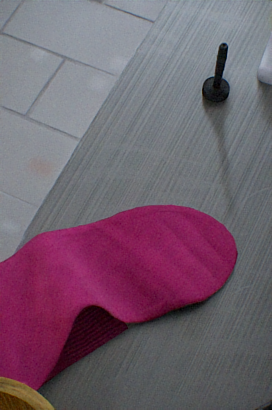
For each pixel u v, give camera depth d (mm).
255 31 579
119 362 460
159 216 499
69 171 518
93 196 510
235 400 452
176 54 566
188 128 537
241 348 467
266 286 486
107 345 465
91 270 481
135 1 1654
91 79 1556
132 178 517
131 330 470
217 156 527
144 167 521
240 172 522
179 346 466
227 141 533
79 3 1647
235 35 576
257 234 502
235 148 531
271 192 516
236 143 533
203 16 583
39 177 1450
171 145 530
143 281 478
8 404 393
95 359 461
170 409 448
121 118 539
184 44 570
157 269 479
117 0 1654
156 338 468
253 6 590
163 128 536
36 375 445
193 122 539
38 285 470
